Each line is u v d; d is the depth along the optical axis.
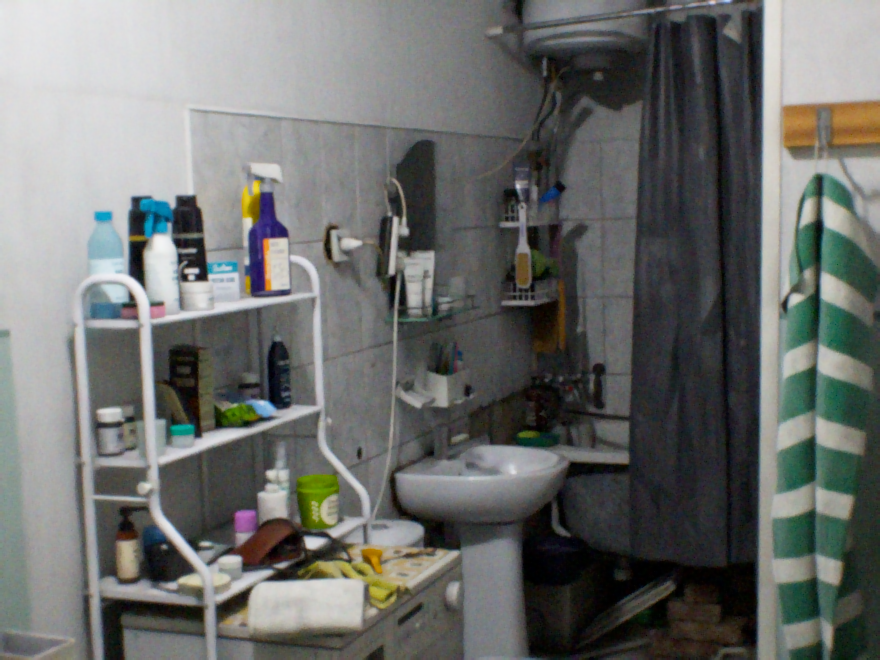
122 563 2.565
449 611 2.878
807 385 2.173
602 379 5.394
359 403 3.702
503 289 4.794
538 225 4.733
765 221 2.260
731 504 4.498
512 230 4.881
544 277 4.870
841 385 2.127
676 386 4.531
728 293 4.437
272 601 2.404
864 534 2.254
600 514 4.823
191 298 2.615
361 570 2.719
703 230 4.396
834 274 2.139
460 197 4.397
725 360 4.479
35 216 2.453
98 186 2.625
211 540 2.892
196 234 2.698
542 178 5.056
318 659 2.411
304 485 2.945
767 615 2.326
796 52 2.216
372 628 2.517
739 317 4.434
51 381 2.498
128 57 2.713
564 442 5.126
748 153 4.356
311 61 3.445
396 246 3.775
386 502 3.874
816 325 2.179
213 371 3.002
